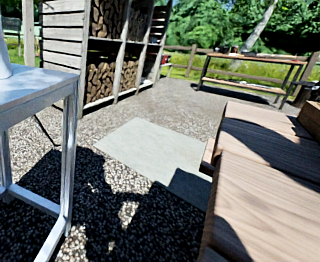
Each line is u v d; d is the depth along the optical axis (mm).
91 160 1242
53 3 1714
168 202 957
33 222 795
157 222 843
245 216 132
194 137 1690
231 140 246
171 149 1449
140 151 1386
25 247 698
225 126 291
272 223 128
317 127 270
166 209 915
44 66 2040
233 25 30498
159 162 1273
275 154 220
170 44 31211
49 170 1115
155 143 1518
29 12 1673
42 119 1797
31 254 677
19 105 302
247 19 28554
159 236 781
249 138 256
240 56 3046
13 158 1195
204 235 138
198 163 1299
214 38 29461
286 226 127
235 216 131
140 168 1195
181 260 699
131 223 828
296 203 148
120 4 1959
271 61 2762
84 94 1888
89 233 769
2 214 818
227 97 3290
